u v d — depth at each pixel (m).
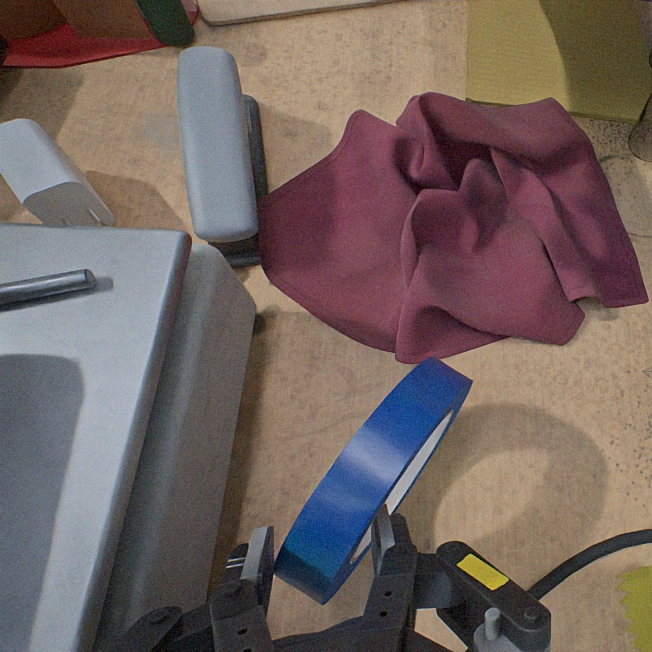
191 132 0.309
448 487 0.310
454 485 0.311
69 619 0.169
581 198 0.430
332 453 0.302
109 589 0.188
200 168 0.304
